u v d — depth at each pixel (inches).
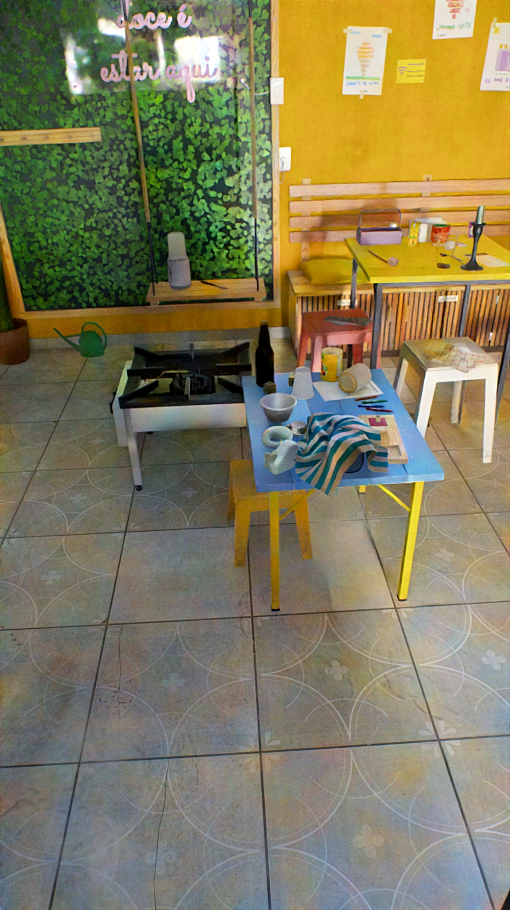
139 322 151.65
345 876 51.10
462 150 134.37
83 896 50.34
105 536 90.24
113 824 55.20
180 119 127.98
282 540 88.48
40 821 55.56
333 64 124.55
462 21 121.69
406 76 126.25
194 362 109.13
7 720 64.53
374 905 49.25
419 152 134.18
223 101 126.41
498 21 122.02
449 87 127.76
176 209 137.49
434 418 117.82
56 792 57.81
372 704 65.08
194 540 88.97
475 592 78.61
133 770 59.52
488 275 96.52
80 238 139.59
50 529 91.94
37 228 137.91
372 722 63.27
